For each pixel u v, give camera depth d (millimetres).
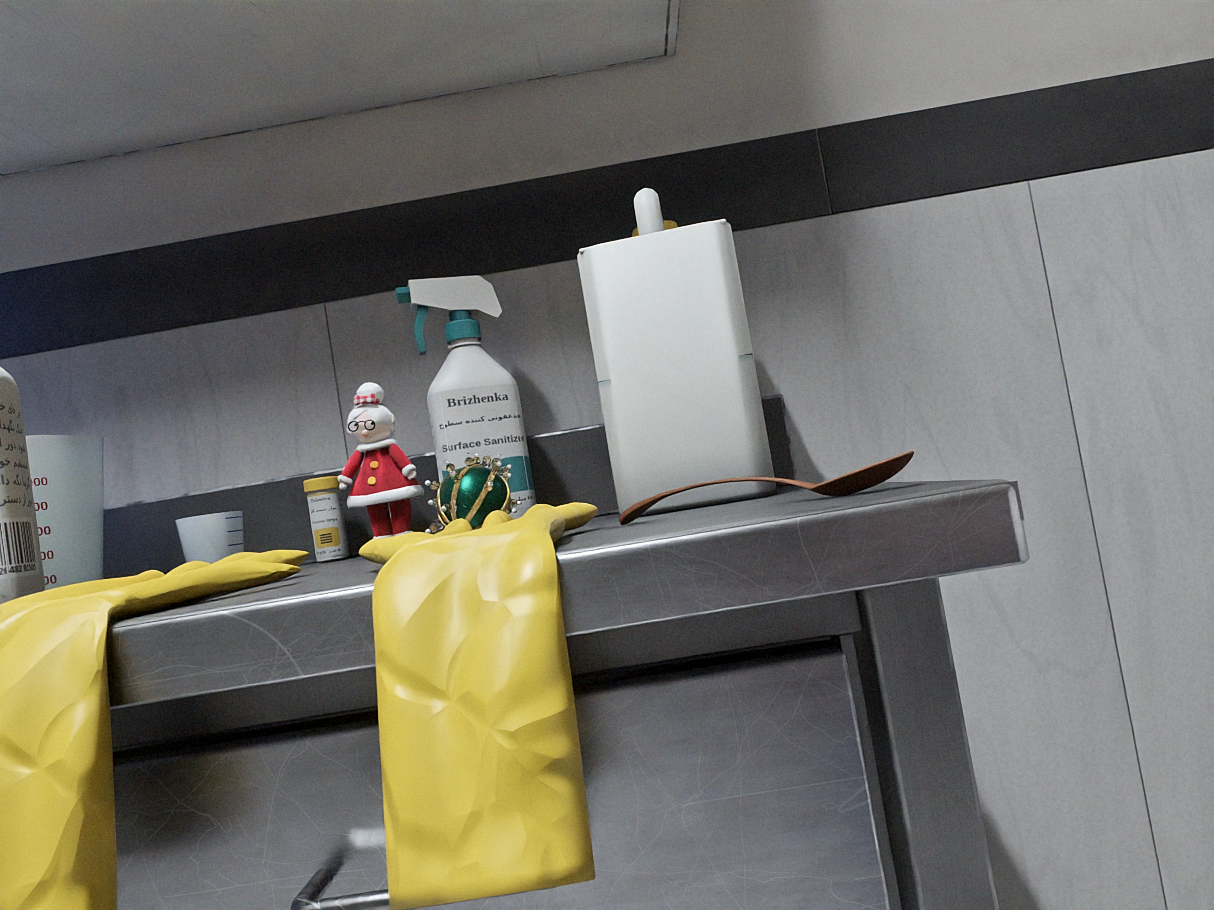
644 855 389
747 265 870
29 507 624
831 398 861
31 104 777
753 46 880
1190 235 854
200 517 730
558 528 413
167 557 861
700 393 620
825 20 878
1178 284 852
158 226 898
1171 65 863
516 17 766
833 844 386
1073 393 852
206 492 862
